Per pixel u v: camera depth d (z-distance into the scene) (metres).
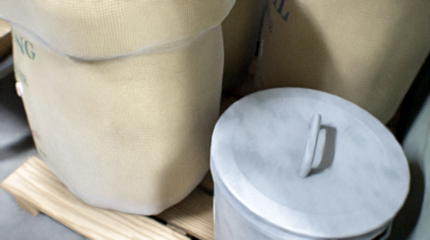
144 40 0.444
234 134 0.535
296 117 0.570
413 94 1.020
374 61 0.637
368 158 0.520
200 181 0.770
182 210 0.759
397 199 0.471
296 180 0.486
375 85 0.686
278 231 0.455
